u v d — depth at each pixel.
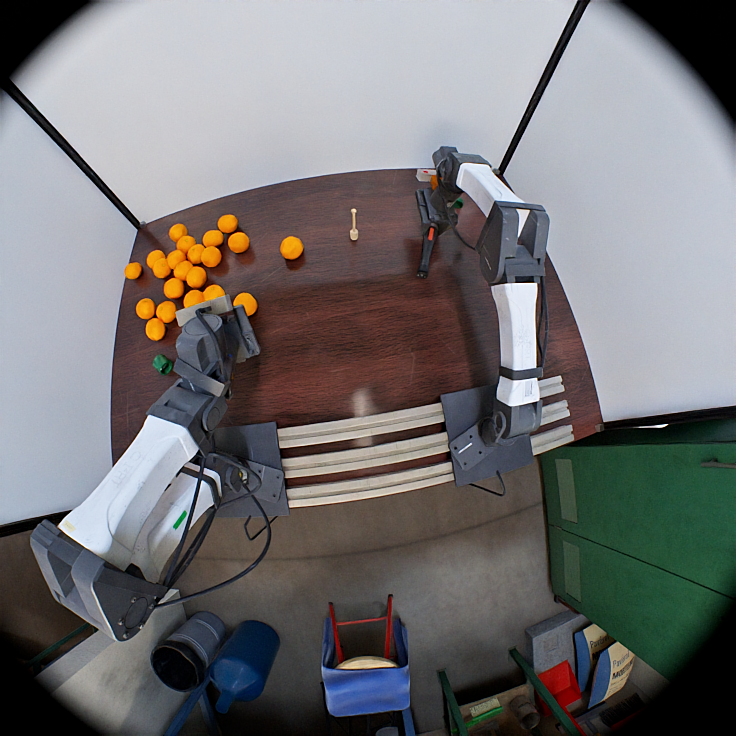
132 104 0.392
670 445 0.500
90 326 0.557
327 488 0.528
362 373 0.627
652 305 0.398
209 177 0.689
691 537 0.405
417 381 0.622
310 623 1.073
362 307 0.667
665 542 0.478
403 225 0.733
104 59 0.285
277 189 0.780
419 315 0.662
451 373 0.626
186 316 0.380
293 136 0.627
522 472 1.268
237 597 1.104
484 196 0.387
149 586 0.187
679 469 0.466
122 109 0.392
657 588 0.471
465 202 0.763
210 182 0.709
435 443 0.555
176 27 0.284
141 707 0.556
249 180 0.748
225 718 0.859
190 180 0.675
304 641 1.040
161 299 0.685
